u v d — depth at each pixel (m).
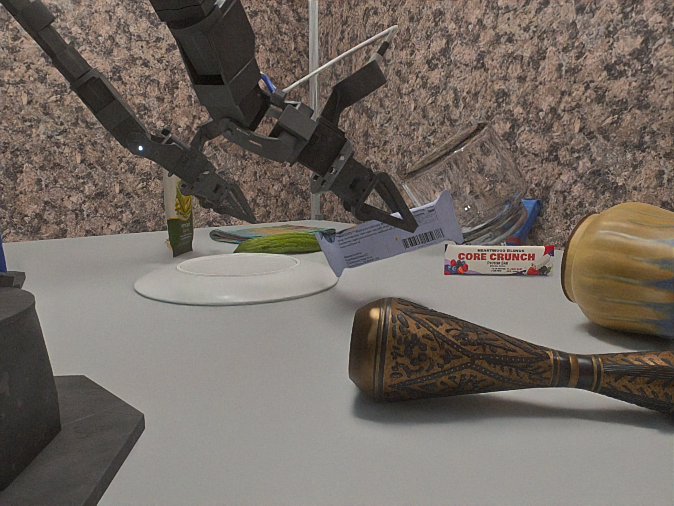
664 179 0.785
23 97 1.043
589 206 0.881
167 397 0.333
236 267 0.669
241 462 0.258
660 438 0.280
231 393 0.338
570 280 0.458
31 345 0.246
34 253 0.918
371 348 0.298
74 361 0.396
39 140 1.070
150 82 1.193
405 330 0.299
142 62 1.176
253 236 0.991
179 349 0.422
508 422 0.298
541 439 0.279
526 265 0.699
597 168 0.864
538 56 0.926
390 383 0.298
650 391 0.288
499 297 0.590
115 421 0.282
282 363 0.391
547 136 0.929
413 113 1.182
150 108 1.200
